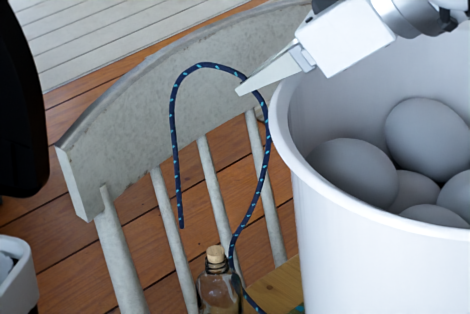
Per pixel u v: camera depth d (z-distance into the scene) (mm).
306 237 724
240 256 2156
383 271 662
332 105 810
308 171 655
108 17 3065
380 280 668
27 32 2999
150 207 2301
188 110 1028
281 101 729
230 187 2355
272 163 2429
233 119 2590
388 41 679
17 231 2242
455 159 804
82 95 2702
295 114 756
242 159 2445
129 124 967
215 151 2476
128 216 2276
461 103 849
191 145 2499
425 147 799
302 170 658
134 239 2210
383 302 680
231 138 2520
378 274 666
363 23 679
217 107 1056
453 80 839
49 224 2259
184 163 2437
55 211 2297
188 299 1081
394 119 815
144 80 976
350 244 668
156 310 2028
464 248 623
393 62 825
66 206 2311
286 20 1089
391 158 873
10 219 2277
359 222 649
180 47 1012
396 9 664
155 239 2208
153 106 990
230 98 1066
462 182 752
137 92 971
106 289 2081
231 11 3078
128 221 2261
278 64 736
